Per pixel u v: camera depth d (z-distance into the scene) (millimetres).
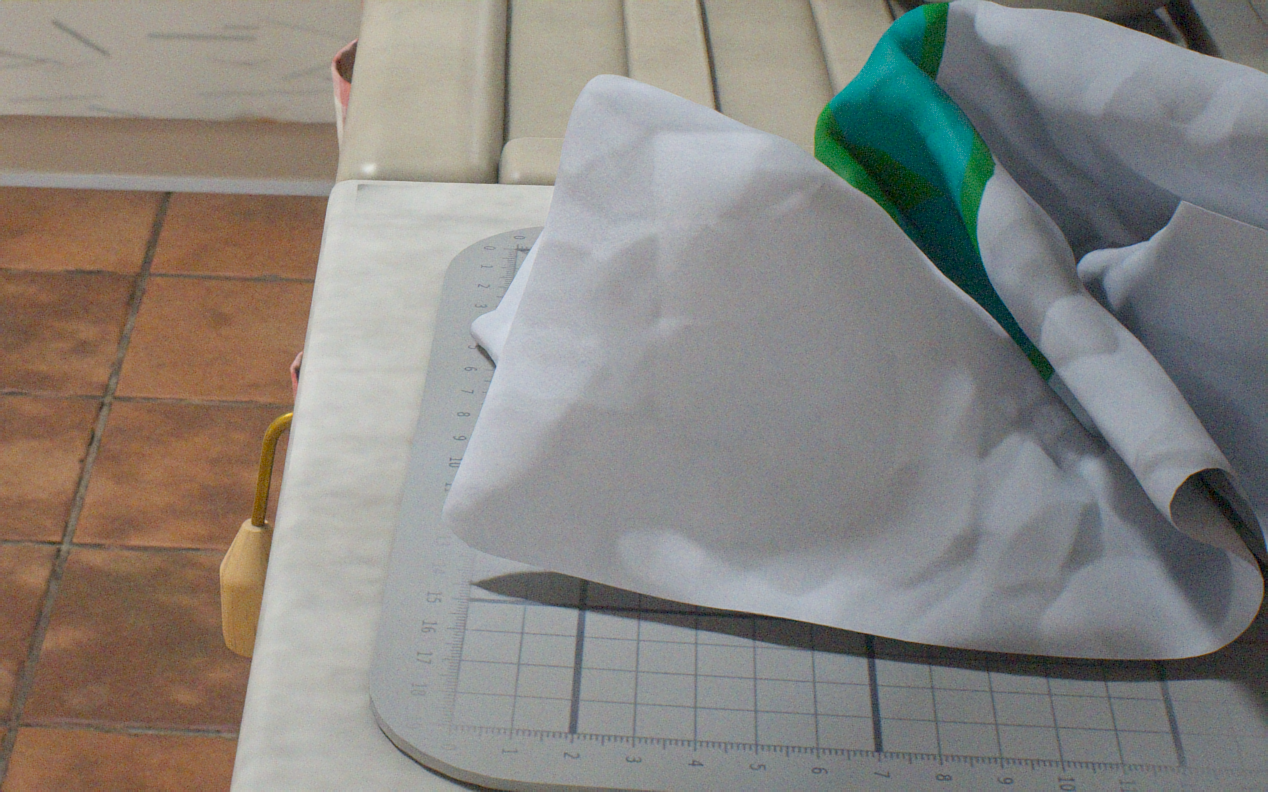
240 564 863
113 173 2905
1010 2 800
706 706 479
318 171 2880
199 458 2395
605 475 507
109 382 2531
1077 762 460
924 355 500
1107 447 515
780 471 504
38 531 2287
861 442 502
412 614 508
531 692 484
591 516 507
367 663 499
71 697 2069
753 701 480
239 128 2872
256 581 861
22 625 2159
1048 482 491
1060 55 543
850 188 503
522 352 521
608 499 507
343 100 1168
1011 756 463
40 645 2140
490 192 685
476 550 528
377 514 546
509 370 522
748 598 498
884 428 501
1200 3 819
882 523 499
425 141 715
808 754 465
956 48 565
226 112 2796
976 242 524
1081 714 473
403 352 609
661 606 509
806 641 497
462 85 750
